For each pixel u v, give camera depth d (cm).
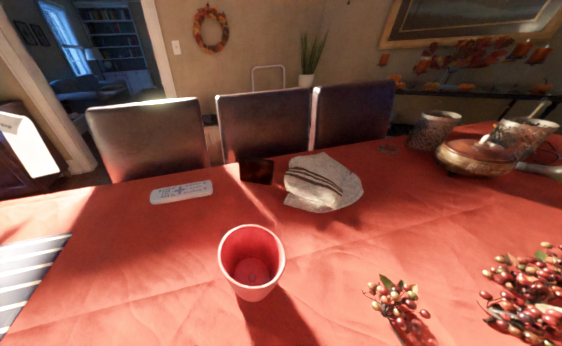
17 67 144.8
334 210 45.5
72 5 485.2
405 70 177.9
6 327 28.4
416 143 66.8
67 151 190.9
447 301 28.5
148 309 29.7
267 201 49.4
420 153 66.4
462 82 163.6
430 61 147.3
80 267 36.3
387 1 160.9
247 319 27.9
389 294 28.2
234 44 179.4
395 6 157.8
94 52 471.4
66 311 30.0
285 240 39.1
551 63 136.8
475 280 30.8
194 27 158.6
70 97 317.0
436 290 29.8
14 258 38.5
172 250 38.5
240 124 69.9
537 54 129.9
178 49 168.6
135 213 48.2
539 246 35.1
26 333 27.8
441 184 51.6
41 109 164.0
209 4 157.5
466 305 28.0
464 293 29.3
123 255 38.1
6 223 47.5
